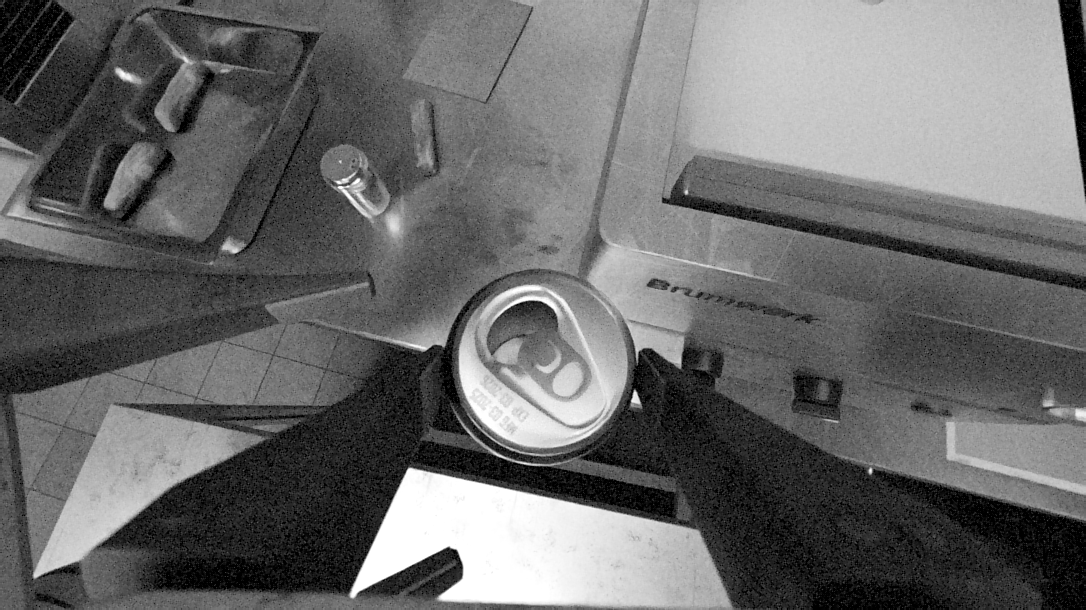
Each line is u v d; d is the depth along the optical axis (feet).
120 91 1.661
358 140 1.720
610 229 0.606
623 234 0.603
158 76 1.776
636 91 0.674
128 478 1.852
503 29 1.845
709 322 0.830
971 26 1.027
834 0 1.065
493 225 1.588
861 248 0.584
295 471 0.210
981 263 0.644
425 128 1.644
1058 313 0.549
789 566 0.171
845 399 1.206
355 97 1.783
